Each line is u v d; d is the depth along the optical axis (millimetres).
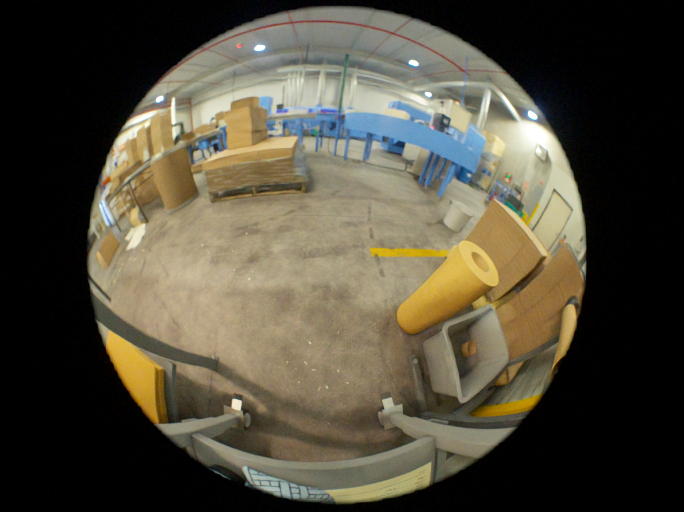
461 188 2912
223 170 977
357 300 677
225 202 1162
